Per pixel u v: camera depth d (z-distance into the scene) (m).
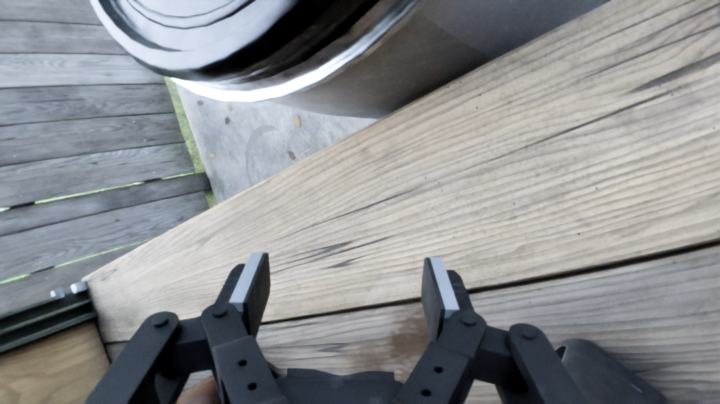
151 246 0.567
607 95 0.213
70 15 1.649
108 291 0.710
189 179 1.886
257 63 0.238
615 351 0.235
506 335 0.136
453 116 0.269
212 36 0.262
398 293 0.325
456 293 0.157
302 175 0.363
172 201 1.777
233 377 0.106
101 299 0.743
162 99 1.883
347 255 0.350
